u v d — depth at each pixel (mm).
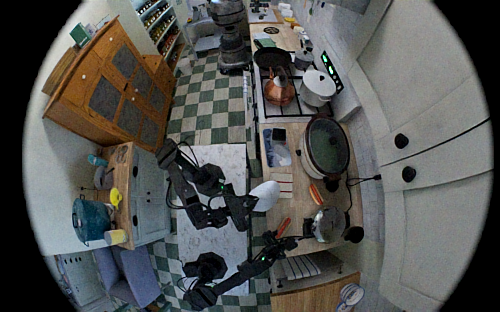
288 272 813
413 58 140
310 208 774
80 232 427
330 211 671
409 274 147
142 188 1091
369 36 233
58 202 379
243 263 451
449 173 105
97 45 431
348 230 707
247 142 1841
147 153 1212
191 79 2132
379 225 590
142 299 737
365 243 692
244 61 1890
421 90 151
